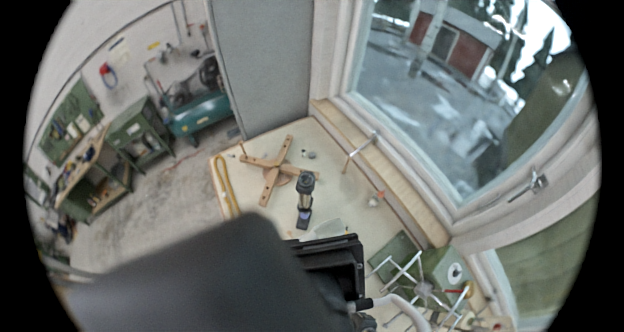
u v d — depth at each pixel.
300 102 0.963
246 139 0.947
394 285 0.475
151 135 1.521
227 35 0.455
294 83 0.829
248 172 0.762
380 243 0.600
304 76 0.826
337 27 0.575
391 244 0.576
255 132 0.945
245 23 0.455
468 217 0.409
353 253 0.120
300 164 0.804
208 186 1.634
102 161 1.171
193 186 1.613
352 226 0.643
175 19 0.911
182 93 1.343
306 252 0.119
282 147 0.780
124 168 1.426
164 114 1.692
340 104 0.851
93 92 0.606
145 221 1.255
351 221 0.655
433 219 0.536
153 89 1.341
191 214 1.425
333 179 0.766
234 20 0.421
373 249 0.586
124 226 1.121
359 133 0.777
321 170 0.791
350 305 0.091
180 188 1.577
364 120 0.782
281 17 0.505
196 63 1.529
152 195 1.463
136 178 1.554
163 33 0.950
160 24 0.841
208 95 1.597
